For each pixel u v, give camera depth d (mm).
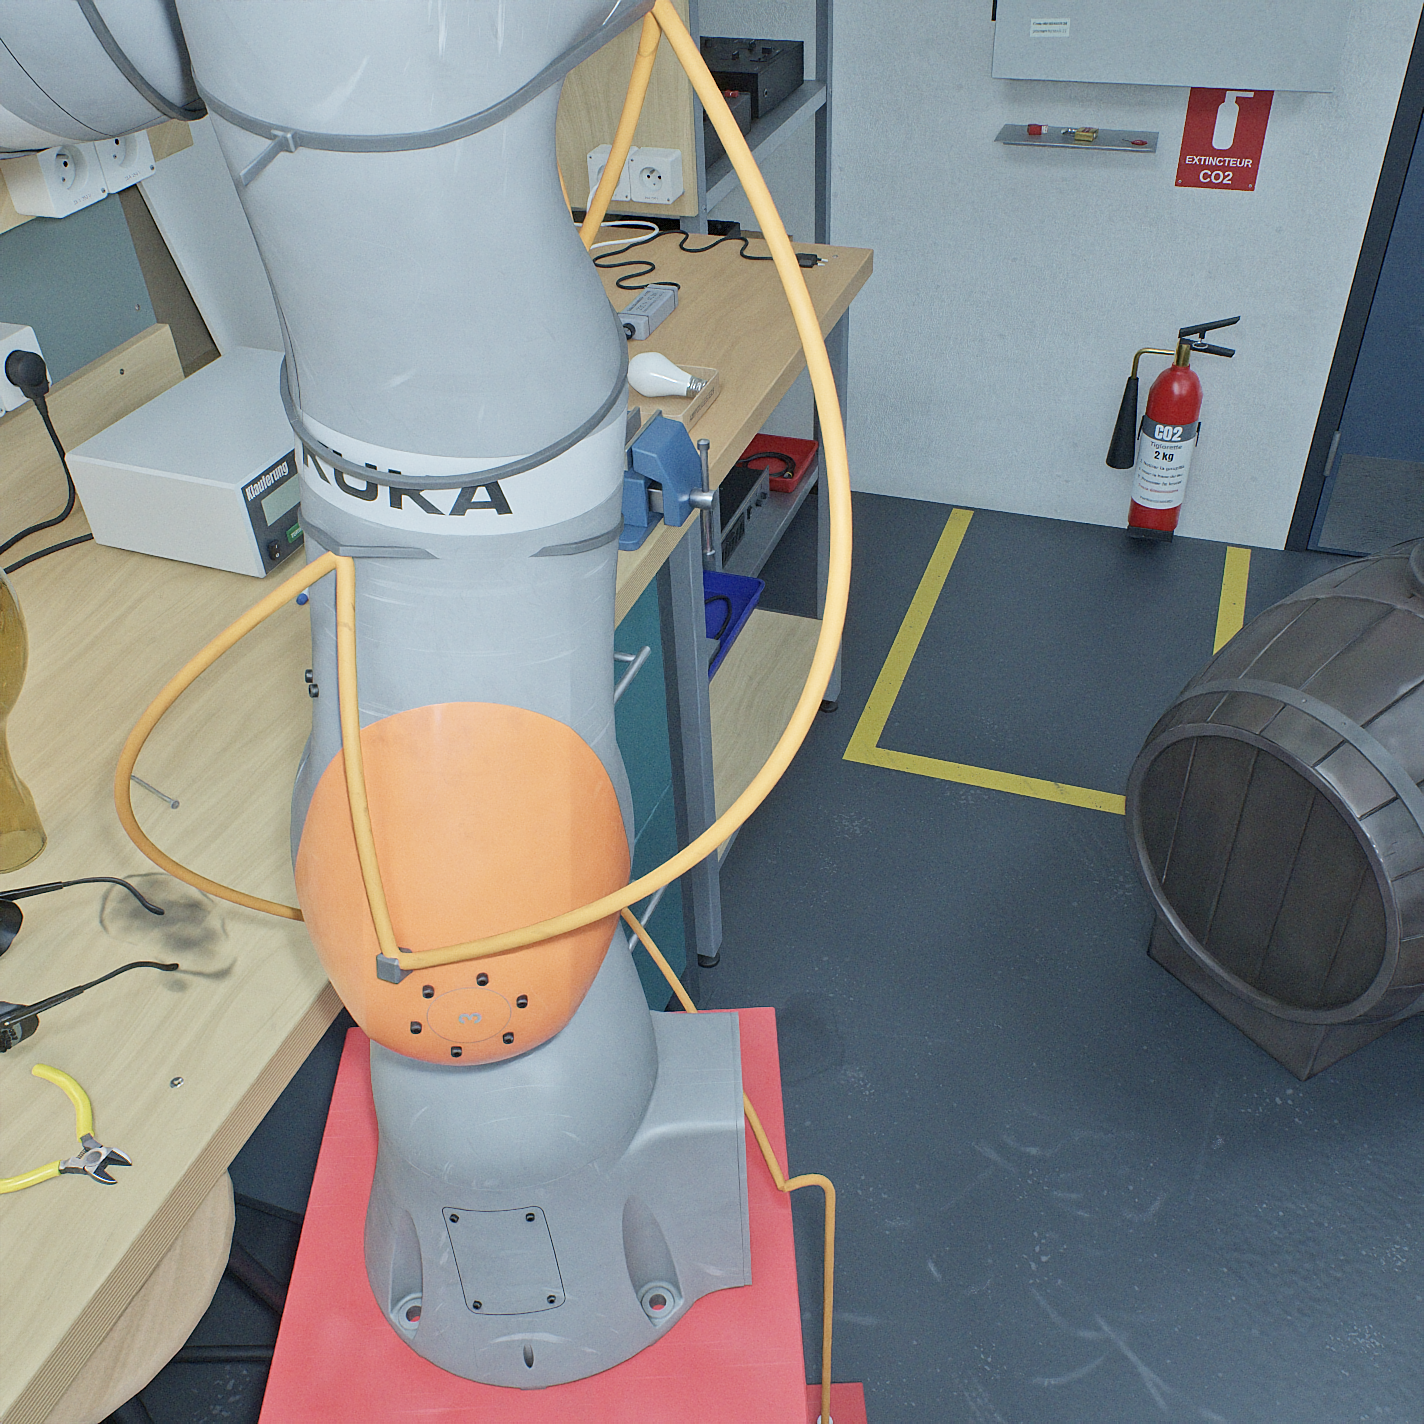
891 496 3341
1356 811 1655
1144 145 2586
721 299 2020
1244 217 2689
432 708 548
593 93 2159
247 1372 1694
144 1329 1064
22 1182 877
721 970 2173
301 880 619
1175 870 1998
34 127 517
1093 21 2444
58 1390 807
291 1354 848
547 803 571
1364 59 2463
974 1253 1776
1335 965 1795
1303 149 2583
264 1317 1749
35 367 1469
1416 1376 1629
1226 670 1878
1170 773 1930
